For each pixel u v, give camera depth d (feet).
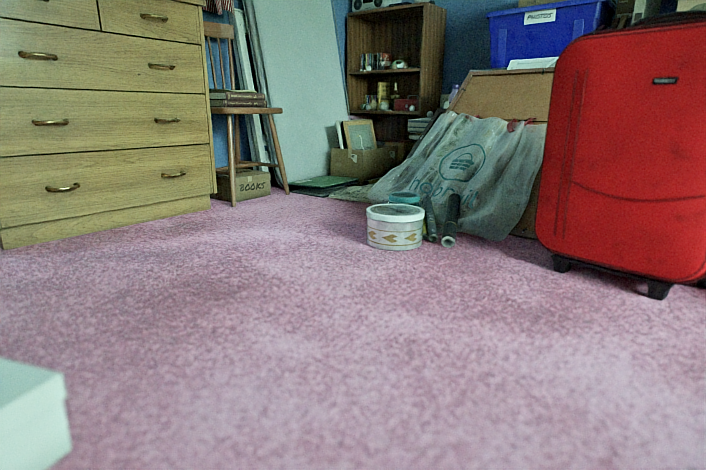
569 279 4.100
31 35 4.515
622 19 7.149
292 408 2.320
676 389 2.510
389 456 2.005
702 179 3.216
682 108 3.200
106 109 5.183
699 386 2.545
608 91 3.527
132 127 5.452
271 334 3.063
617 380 2.595
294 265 4.382
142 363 2.713
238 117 7.831
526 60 7.076
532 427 2.200
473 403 2.372
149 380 2.538
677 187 3.316
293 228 5.676
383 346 2.919
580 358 2.808
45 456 1.910
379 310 3.421
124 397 2.401
